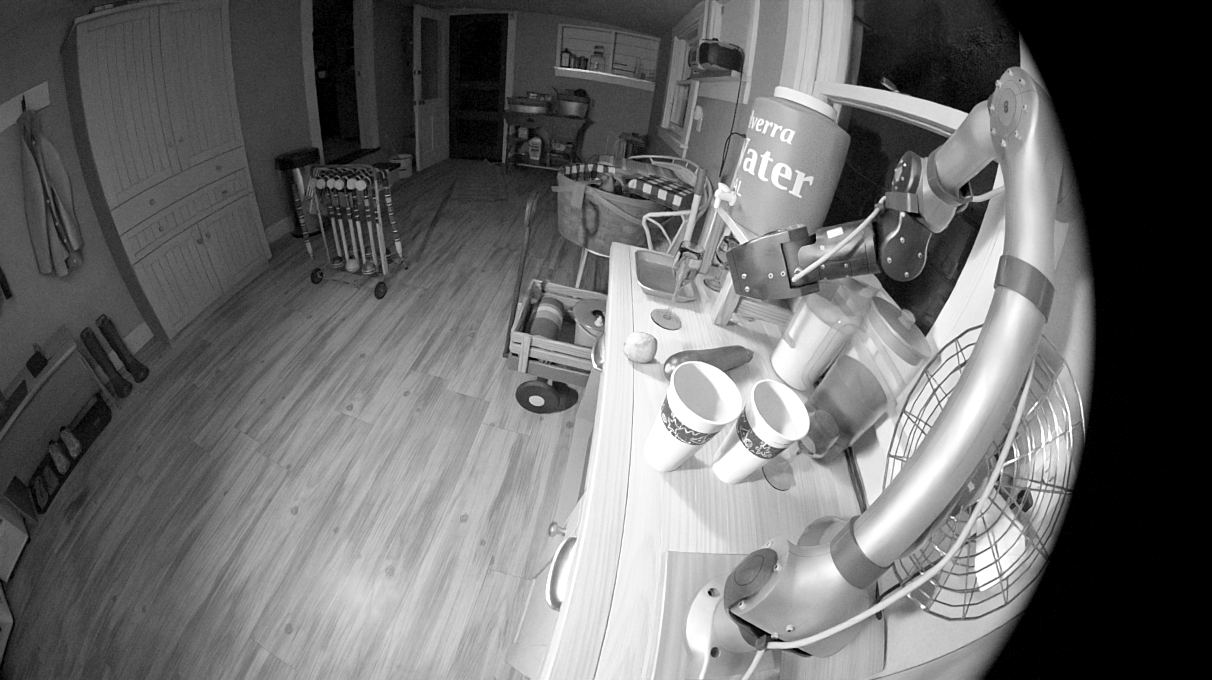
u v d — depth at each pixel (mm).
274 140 2161
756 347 519
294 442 1168
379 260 2212
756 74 789
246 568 771
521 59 3374
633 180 1244
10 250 515
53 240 724
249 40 1527
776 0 516
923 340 195
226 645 551
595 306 1243
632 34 2778
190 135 1217
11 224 489
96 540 615
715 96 1194
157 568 658
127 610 481
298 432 1204
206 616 601
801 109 319
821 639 88
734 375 467
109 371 1155
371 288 1868
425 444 1211
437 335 1666
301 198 2305
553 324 1243
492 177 3707
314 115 2437
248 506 940
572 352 1082
